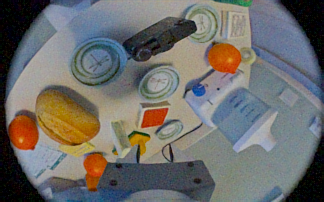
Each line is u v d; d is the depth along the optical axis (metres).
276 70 0.541
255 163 0.393
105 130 0.329
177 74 0.288
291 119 0.407
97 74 0.217
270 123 0.248
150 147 0.496
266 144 0.252
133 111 0.331
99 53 0.194
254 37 1.523
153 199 0.063
